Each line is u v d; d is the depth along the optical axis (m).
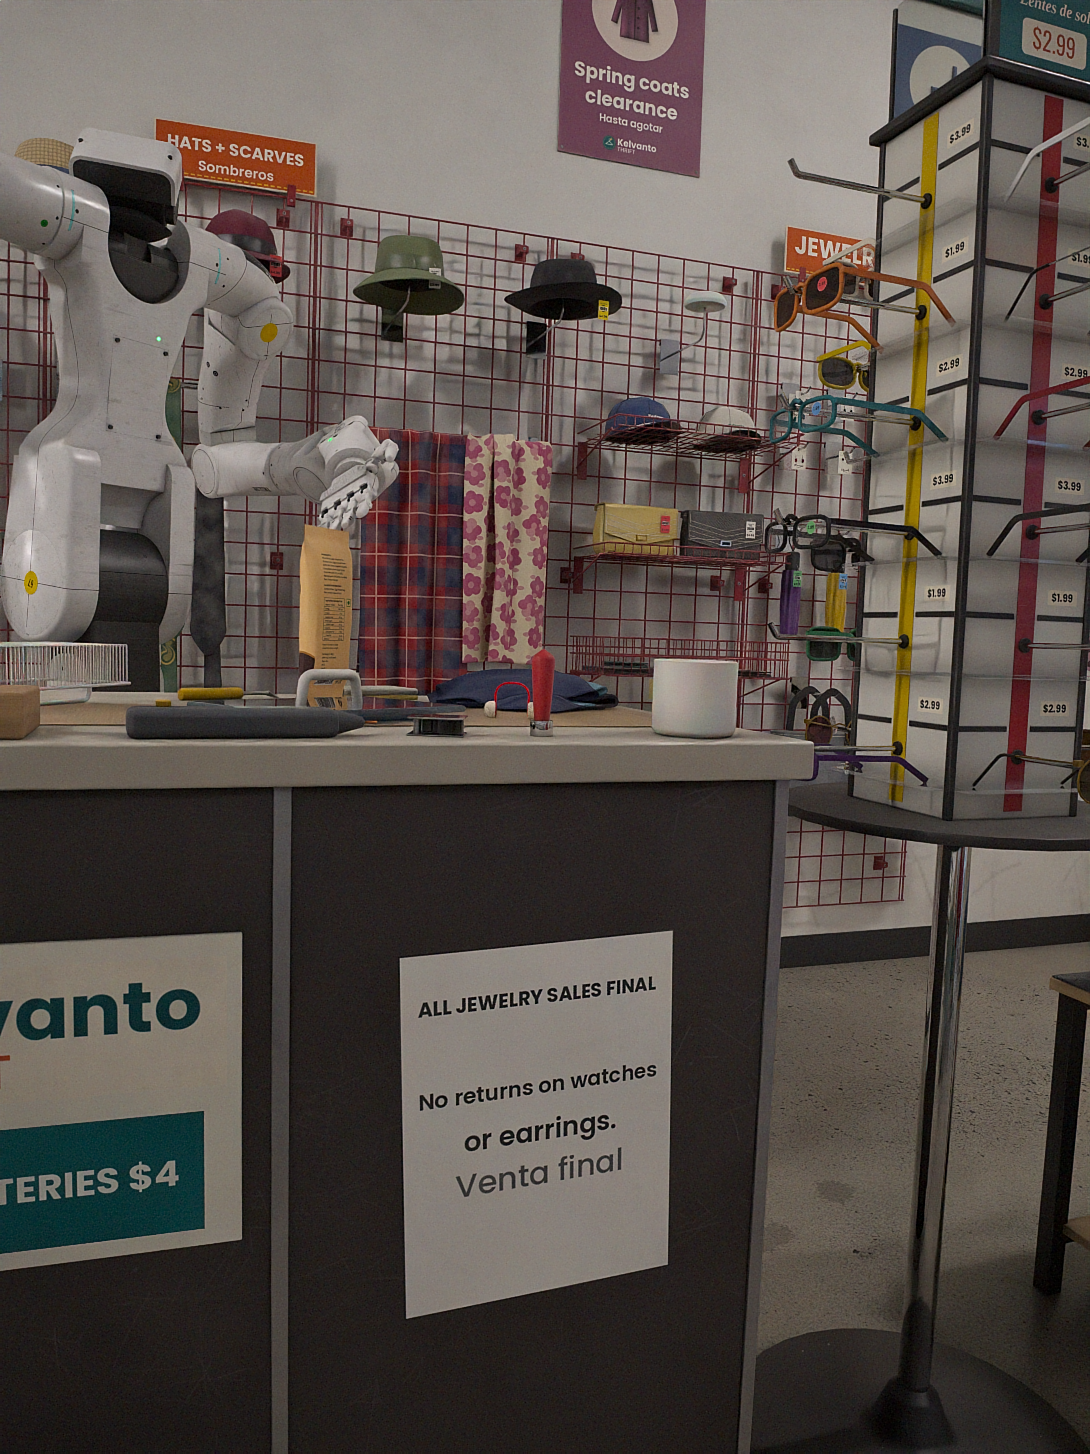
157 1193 0.714
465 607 2.625
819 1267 1.679
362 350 2.689
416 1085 0.770
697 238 2.950
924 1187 1.233
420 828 0.755
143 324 1.360
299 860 0.729
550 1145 0.808
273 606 2.638
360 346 2.686
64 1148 0.692
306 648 1.055
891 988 3.083
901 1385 1.262
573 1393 0.835
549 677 0.799
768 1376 1.383
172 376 2.517
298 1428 0.765
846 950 3.315
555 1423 0.832
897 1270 1.674
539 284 2.536
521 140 2.769
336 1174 0.757
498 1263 0.803
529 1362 0.820
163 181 1.303
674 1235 0.851
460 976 0.773
